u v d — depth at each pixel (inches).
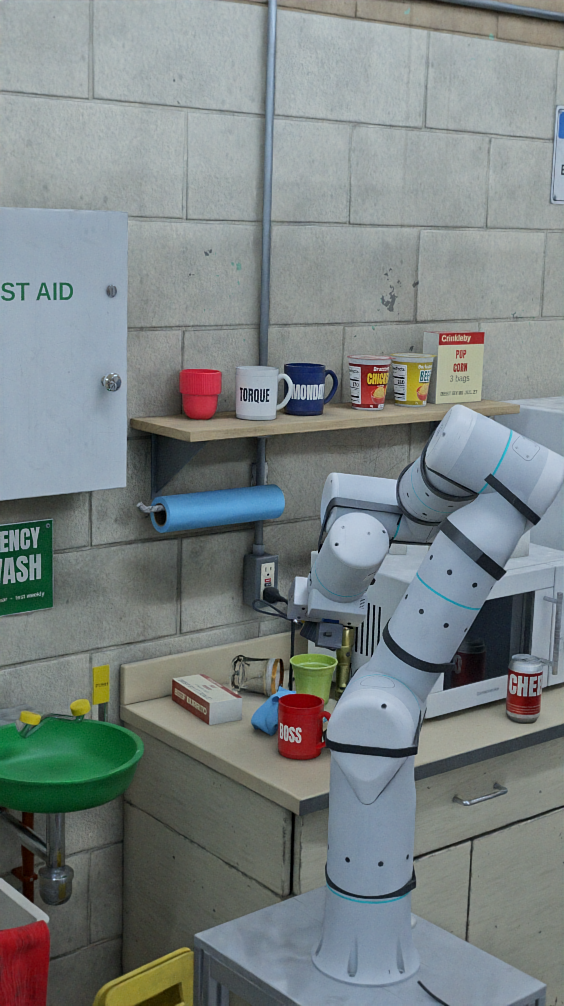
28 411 92.33
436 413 113.05
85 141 98.29
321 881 95.33
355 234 114.94
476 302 124.93
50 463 94.00
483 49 120.30
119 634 107.10
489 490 76.61
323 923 80.92
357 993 77.67
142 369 104.37
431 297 121.41
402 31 114.40
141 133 100.95
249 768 95.99
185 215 104.57
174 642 110.48
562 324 132.53
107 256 94.04
